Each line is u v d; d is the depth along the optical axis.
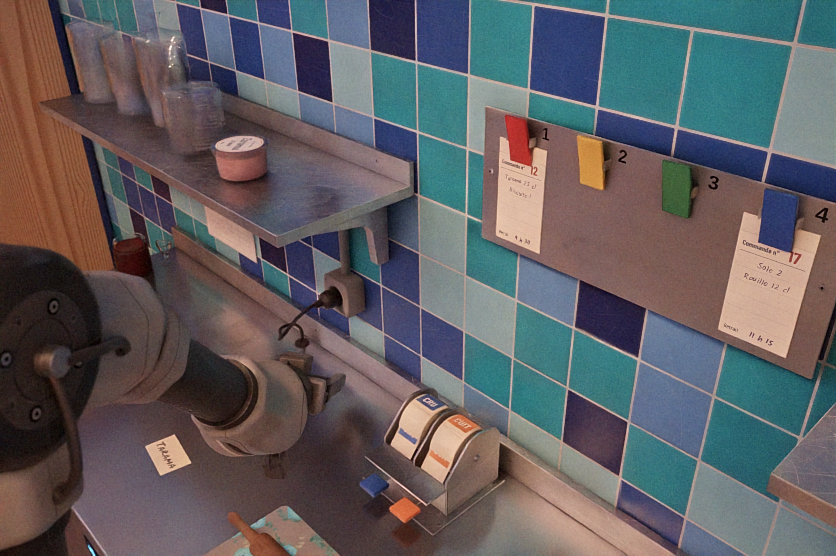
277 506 1.244
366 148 1.276
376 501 1.250
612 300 1.015
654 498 1.089
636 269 0.938
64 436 0.389
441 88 1.112
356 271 1.464
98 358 0.410
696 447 0.998
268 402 0.684
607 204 0.935
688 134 0.848
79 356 0.373
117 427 1.422
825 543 0.905
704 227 0.847
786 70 0.746
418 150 1.200
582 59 0.915
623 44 0.867
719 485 0.993
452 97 1.102
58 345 0.365
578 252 0.997
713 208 0.831
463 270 1.224
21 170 2.203
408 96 1.172
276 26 1.369
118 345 0.412
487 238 1.118
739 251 0.825
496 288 1.180
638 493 1.109
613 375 1.062
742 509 0.979
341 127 1.331
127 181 2.215
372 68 1.212
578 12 0.896
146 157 1.361
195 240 1.962
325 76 1.313
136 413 1.456
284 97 1.433
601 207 0.943
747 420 0.925
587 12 0.887
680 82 0.833
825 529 0.898
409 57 1.139
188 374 0.560
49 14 2.106
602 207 0.942
